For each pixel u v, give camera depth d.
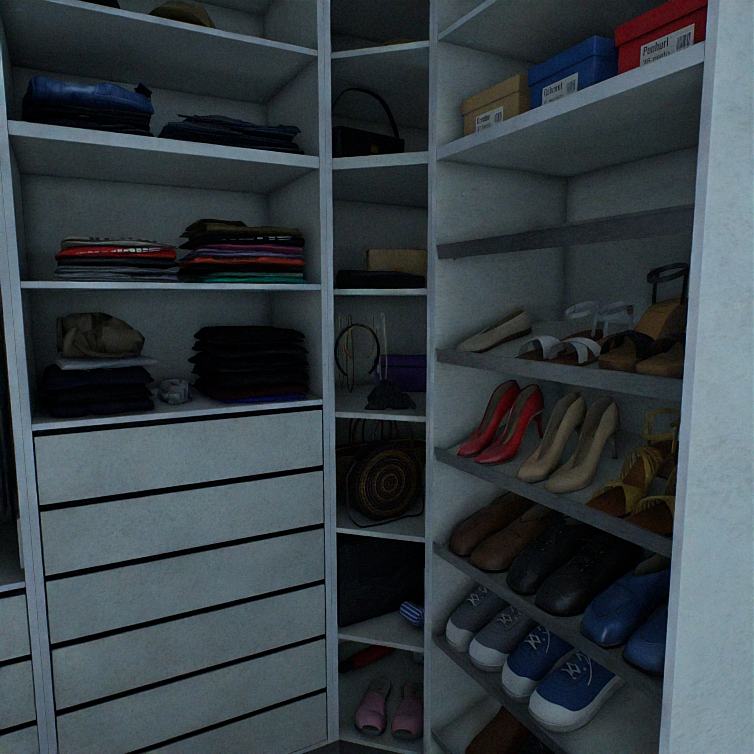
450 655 1.582
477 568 1.462
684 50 0.894
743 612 1.055
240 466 1.563
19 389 1.307
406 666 2.144
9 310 1.281
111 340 1.513
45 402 1.466
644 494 1.135
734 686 1.069
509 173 1.593
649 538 1.007
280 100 1.799
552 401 1.763
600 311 1.295
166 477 1.477
